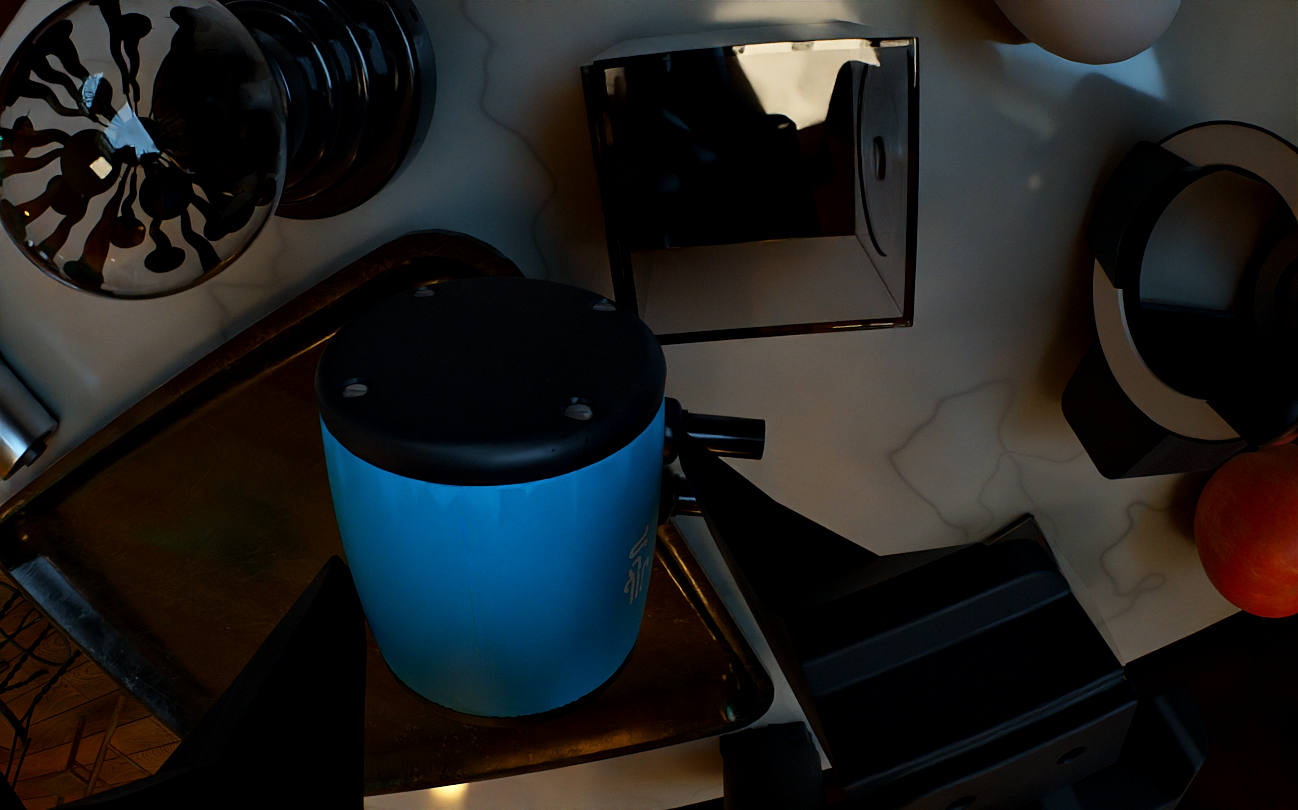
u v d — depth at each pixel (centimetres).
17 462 28.3
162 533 35.1
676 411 15.4
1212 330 24.9
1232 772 52.9
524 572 11.5
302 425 30.7
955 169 24.0
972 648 6.7
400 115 21.9
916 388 28.9
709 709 37.6
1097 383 24.7
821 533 9.9
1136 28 16.1
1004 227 25.1
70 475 30.4
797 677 9.1
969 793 6.1
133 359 29.4
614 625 13.9
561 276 26.9
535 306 13.8
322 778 11.9
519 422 10.7
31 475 33.9
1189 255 25.0
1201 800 52.9
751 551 10.1
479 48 22.4
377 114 21.0
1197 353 24.0
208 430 31.1
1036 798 6.6
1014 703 6.1
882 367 28.5
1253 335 25.5
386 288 26.4
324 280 23.9
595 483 11.4
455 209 25.6
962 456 30.7
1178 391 21.5
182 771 9.3
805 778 38.8
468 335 12.7
